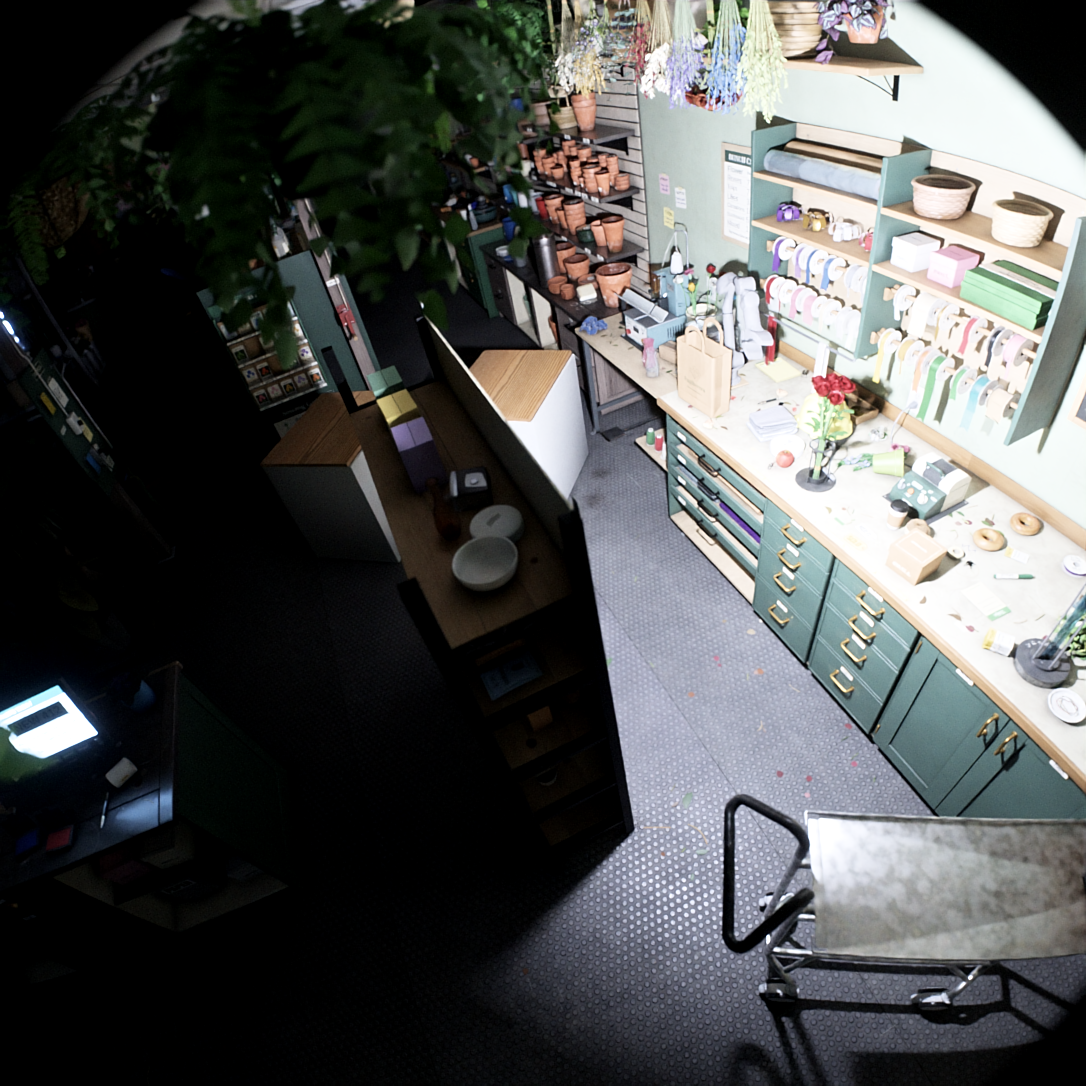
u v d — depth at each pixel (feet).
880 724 7.428
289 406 13.288
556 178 13.082
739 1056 5.873
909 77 5.516
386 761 9.129
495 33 2.284
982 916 3.987
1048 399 5.588
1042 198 4.861
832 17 5.085
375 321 21.733
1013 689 5.182
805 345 9.232
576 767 6.768
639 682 9.359
